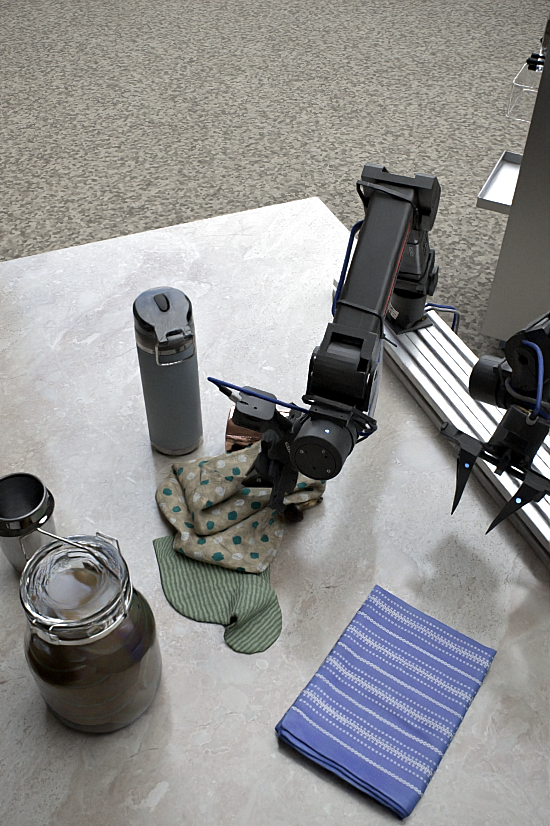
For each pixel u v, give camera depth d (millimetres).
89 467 1153
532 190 2158
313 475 898
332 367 882
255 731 876
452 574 1029
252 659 939
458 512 1103
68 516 1088
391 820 808
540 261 2282
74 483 1131
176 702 899
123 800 819
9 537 923
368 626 957
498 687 916
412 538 1070
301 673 927
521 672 930
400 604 980
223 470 1087
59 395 1262
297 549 1055
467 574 1029
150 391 1083
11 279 1490
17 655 937
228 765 848
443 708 885
